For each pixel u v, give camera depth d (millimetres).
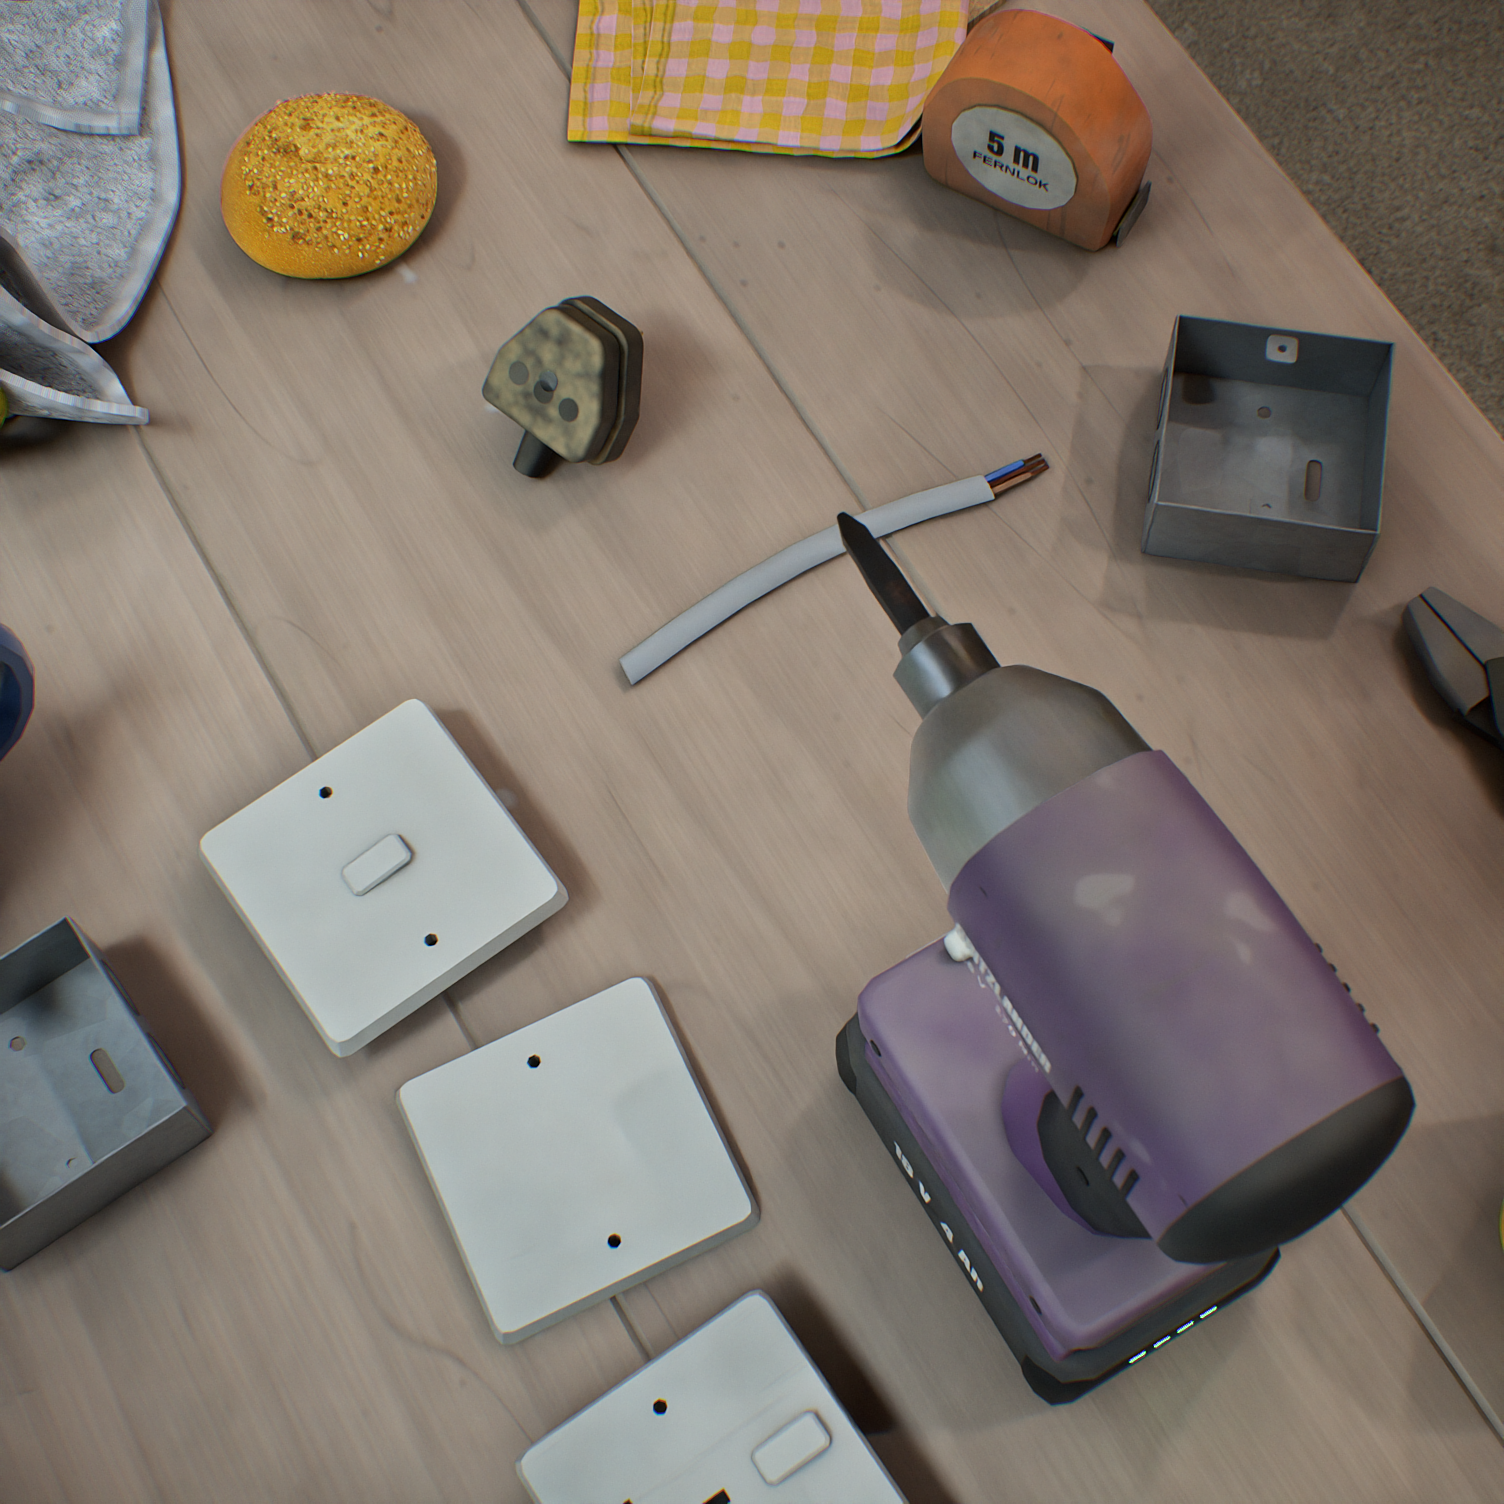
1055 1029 477
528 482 792
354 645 769
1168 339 809
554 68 858
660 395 804
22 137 821
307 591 777
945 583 774
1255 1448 666
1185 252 822
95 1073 714
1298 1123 453
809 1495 640
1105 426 796
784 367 807
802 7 856
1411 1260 686
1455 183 1787
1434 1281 684
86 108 844
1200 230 826
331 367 811
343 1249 693
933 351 809
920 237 827
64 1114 710
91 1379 680
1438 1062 709
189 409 805
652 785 748
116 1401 678
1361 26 1846
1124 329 811
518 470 785
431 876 715
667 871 737
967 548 779
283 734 758
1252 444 791
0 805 750
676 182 838
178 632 773
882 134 833
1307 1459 665
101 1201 694
